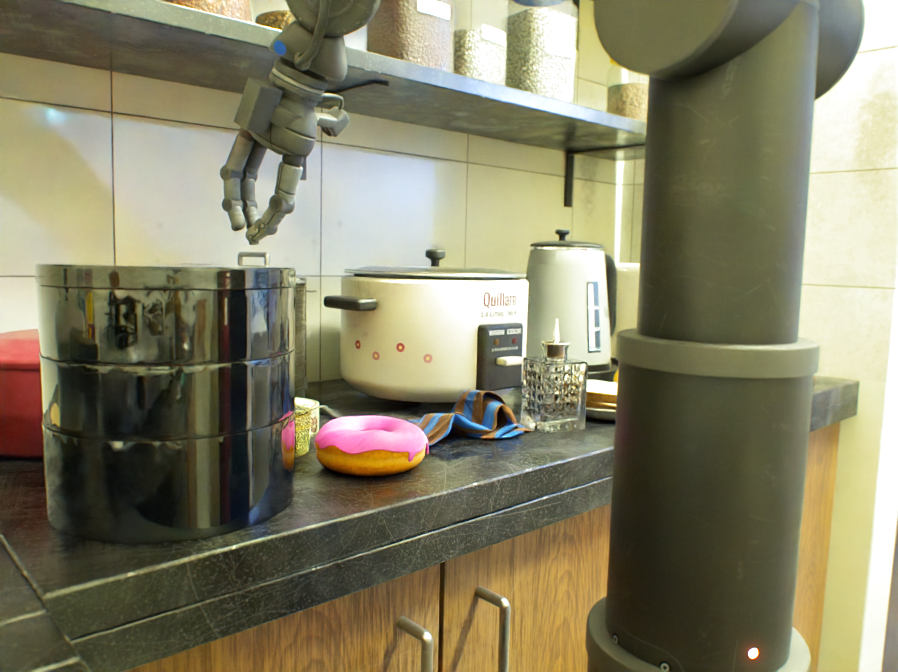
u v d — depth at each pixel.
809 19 0.382
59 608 0.409
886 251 1.221
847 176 1.260
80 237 0.876
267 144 0.502
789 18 0.375
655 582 0.412
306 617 0.553
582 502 0.736
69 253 0.869
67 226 0.865
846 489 1.290
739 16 0.353
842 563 1.301
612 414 0.870
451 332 0.887
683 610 0.403
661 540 0.407
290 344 0.548
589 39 1.481
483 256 1.336
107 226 0.895
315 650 0.561
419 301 0.881
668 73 0.381
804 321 1.329
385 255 1.187
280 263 1.061
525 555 0.721
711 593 0.397
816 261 1.307
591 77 1.496
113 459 0.470
